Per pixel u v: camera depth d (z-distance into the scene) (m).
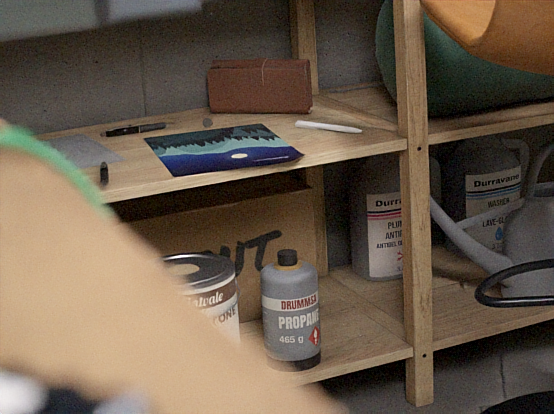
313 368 2.134
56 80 2.274
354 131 2.129
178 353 0.293
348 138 2.102
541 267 2.109
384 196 2.458
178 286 0.336
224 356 0.290
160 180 1.923
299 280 2.080
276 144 2.089
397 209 2.475
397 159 2.622
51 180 0.448
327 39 2.485
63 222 0.398
